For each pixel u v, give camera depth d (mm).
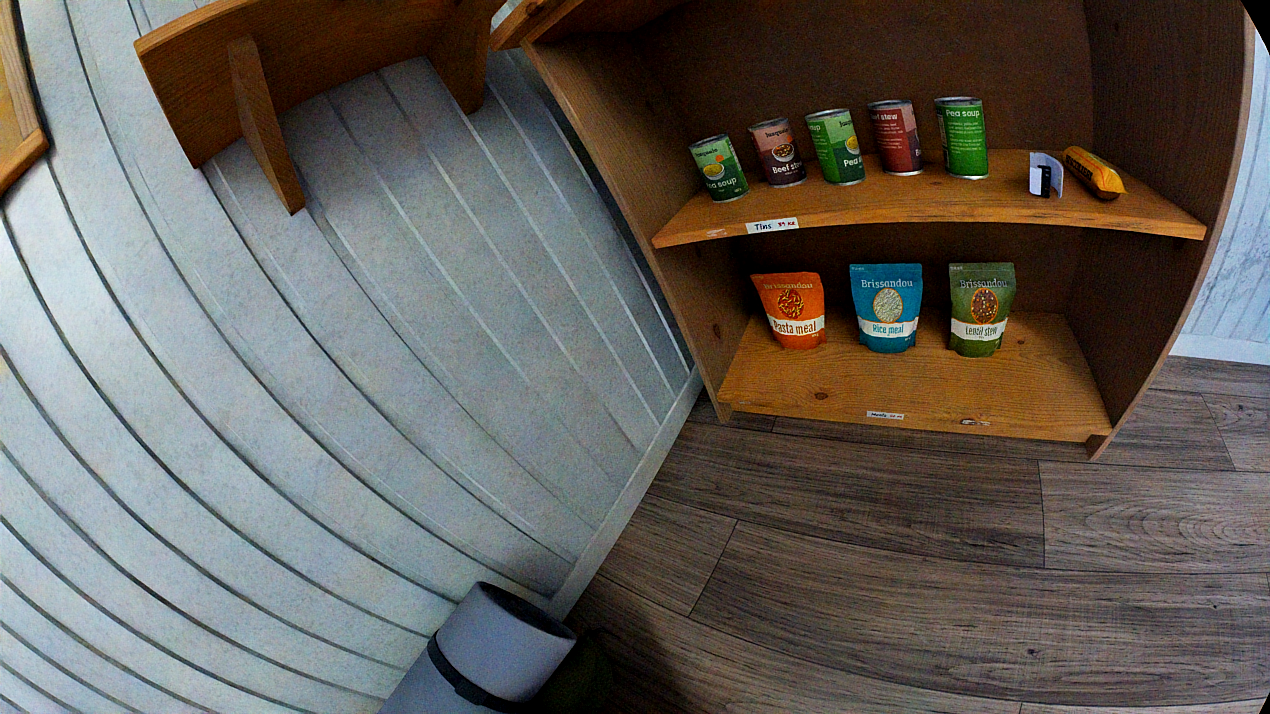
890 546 396
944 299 517
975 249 398
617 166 478
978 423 354
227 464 217
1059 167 113
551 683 361
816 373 630
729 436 756
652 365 768
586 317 621
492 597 366
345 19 152
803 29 329
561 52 374
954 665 196
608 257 642
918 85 281
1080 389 213
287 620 243
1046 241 261
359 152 309
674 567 589
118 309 104
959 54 189
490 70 411
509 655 298
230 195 196
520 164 485
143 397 135
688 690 392
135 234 107
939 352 477
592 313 621
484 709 257
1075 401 215
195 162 140
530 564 543
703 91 530
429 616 399
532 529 554
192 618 137
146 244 121
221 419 218
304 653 243
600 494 661
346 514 329
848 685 277
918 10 181
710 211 523
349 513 332
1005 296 323
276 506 260
